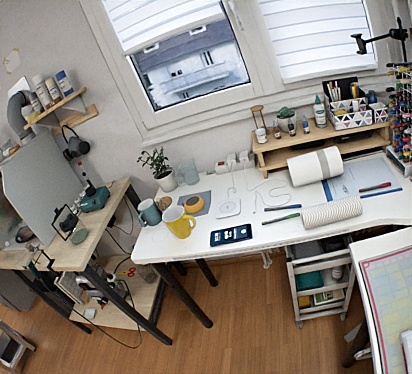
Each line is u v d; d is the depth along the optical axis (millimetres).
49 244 1083
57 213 1024
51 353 1457
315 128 951
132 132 1220
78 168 1403
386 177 784
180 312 1535
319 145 985
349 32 749
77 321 1483
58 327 1680
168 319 1516
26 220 977
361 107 843
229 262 1727
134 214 1571
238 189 1077
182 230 909
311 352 1033
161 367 1231
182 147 1241
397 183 738
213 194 1111
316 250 953
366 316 513
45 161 1155
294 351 1077
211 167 1291
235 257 1695
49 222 1116
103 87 1082
